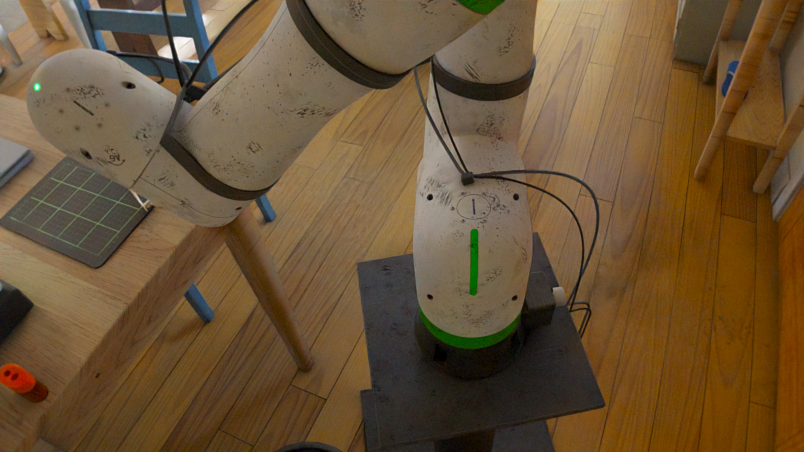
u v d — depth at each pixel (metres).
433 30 0.343
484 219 0.540
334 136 2.083
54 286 0.764
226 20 2.796
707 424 1.255
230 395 1.430
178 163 0.481
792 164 1.605
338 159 1.996
